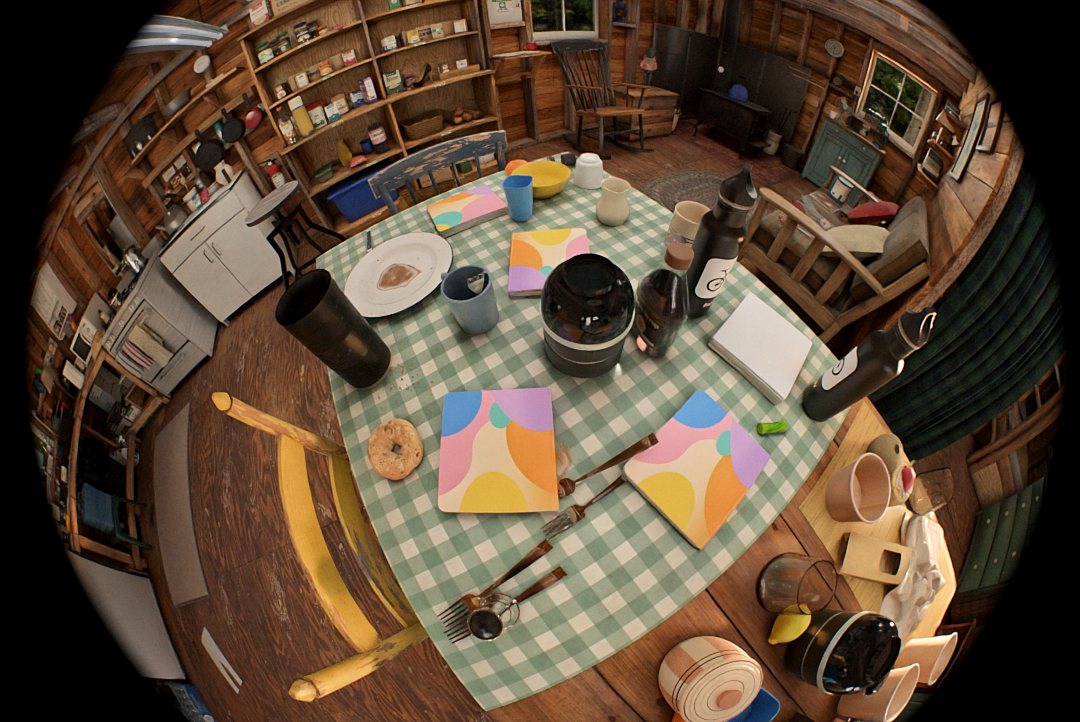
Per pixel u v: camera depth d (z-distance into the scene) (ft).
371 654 0.673
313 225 4.175
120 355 2.406
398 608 1.083
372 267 2.086
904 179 4.573
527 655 0.889
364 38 3.448
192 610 1.737
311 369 4.591
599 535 1.166
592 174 2.380
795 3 3.294
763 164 8.115
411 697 1.989
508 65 6.354
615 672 0.822
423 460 1.371
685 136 9.026
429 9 3.800
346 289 1.934
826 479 1.144
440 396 1.545
